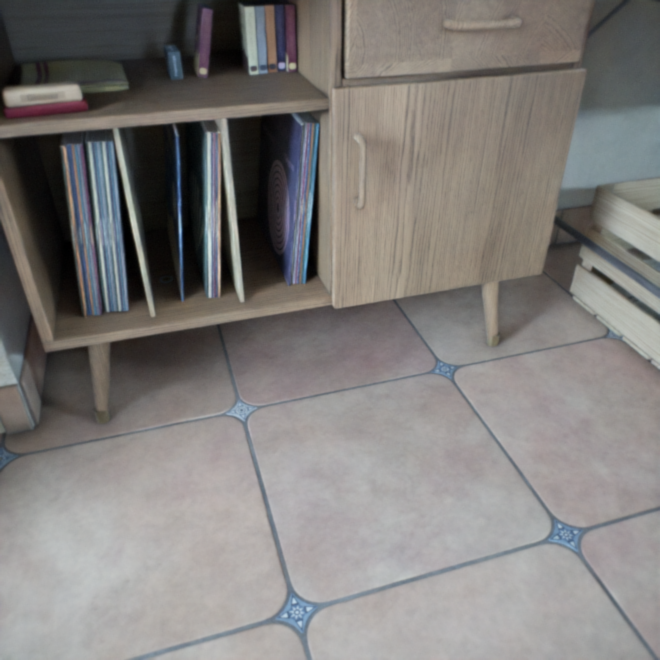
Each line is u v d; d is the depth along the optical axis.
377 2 0.896
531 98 1.054
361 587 0.923
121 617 0.885
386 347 1.418
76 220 1.029
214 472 1.109
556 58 1.027
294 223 1.142
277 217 1.258
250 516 1.030
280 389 1.297
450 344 1.427
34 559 0.963
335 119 0.974
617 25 1.514
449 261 1.195
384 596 0.911
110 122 0.897
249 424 1.211
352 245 1.110
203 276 1.200
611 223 1.409
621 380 1.320
